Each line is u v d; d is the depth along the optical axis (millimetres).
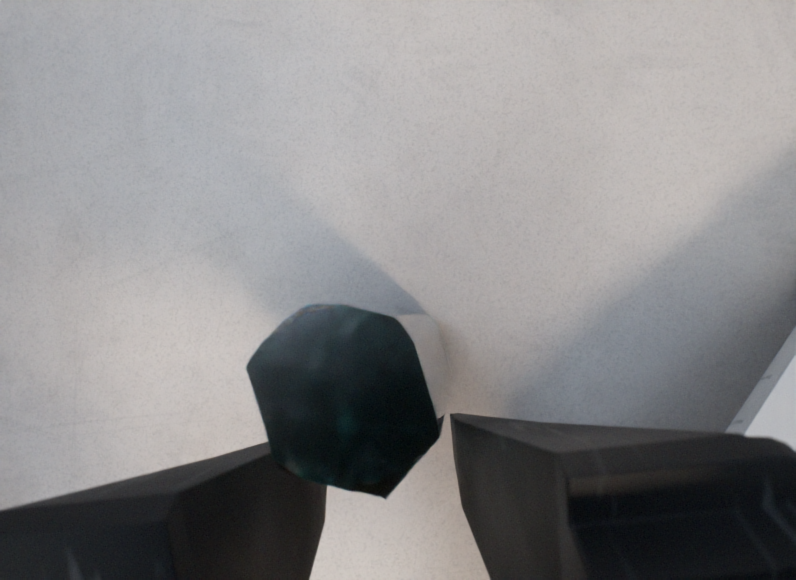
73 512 90
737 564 79
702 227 226
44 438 240
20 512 92
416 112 234
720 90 227
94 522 88
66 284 241
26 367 241
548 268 229
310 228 235
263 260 236
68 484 238
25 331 242
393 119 235
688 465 86
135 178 241
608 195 228
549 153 230
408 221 233
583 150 230
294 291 235
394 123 235
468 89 233
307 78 237
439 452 229
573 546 86
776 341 223
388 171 234
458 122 233
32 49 245
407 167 234
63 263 241
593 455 91
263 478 122
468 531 228
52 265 242
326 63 237
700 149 227
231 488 109
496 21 233
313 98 237
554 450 94
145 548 88
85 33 244
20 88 245
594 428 112
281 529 129
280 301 235
